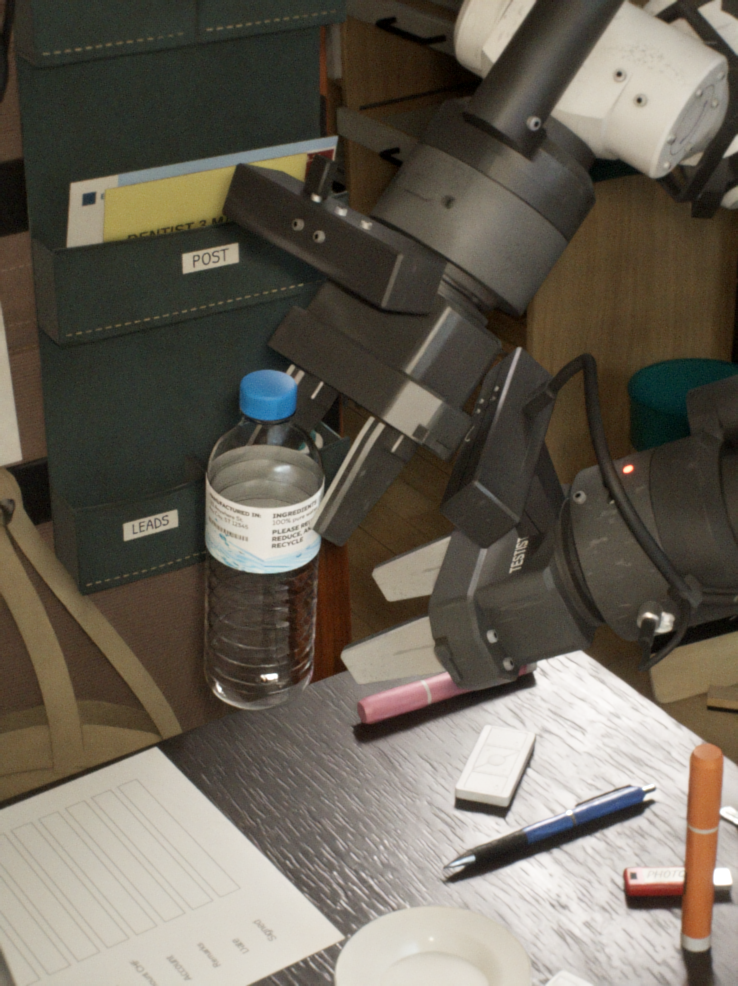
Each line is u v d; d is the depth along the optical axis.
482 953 0.979
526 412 0.915
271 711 1.193
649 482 0.887
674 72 0.871
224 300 1.310
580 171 0.889
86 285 1.248
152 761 1.149
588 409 0.870
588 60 0.880
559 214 0.887
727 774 1.120
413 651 0.948
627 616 0.898
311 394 0.928
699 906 0.975
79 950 1.005
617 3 0.855
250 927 1.016
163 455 1.392
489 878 1.046
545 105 0.854
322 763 1.143
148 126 1.267
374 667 0.960
